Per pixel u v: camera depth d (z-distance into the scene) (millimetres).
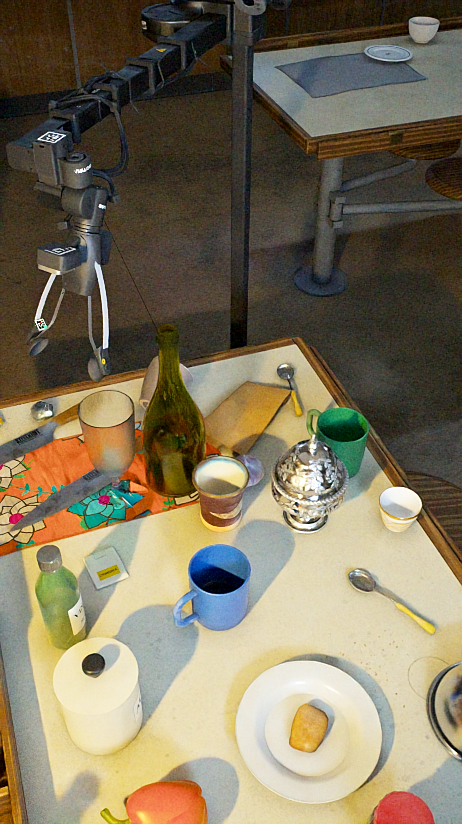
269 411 1318
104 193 1166
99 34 4071
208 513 1125
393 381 2567
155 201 3481
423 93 2433
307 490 1067
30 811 859
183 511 1177
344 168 3734
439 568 1101
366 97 2407
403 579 1087
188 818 790
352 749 898
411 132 2249
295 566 1103
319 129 2226
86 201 1143
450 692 917
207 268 3073
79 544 1130
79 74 4163
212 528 1143
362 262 3110
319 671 960
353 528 1154
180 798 799
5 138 3974
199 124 4114
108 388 1386
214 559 1037
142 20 1578
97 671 843
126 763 898
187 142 3947
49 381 2561
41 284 2985
